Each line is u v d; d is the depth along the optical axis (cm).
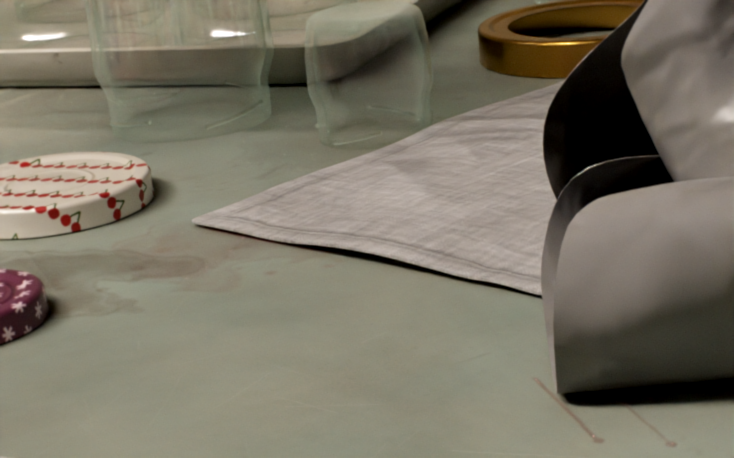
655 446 38.0
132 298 50.2
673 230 38.1
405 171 58.0
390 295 48.4
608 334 39.0
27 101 74.7
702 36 42.9
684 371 39.8
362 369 43.7
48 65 75.6
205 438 40.7
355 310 47.6
